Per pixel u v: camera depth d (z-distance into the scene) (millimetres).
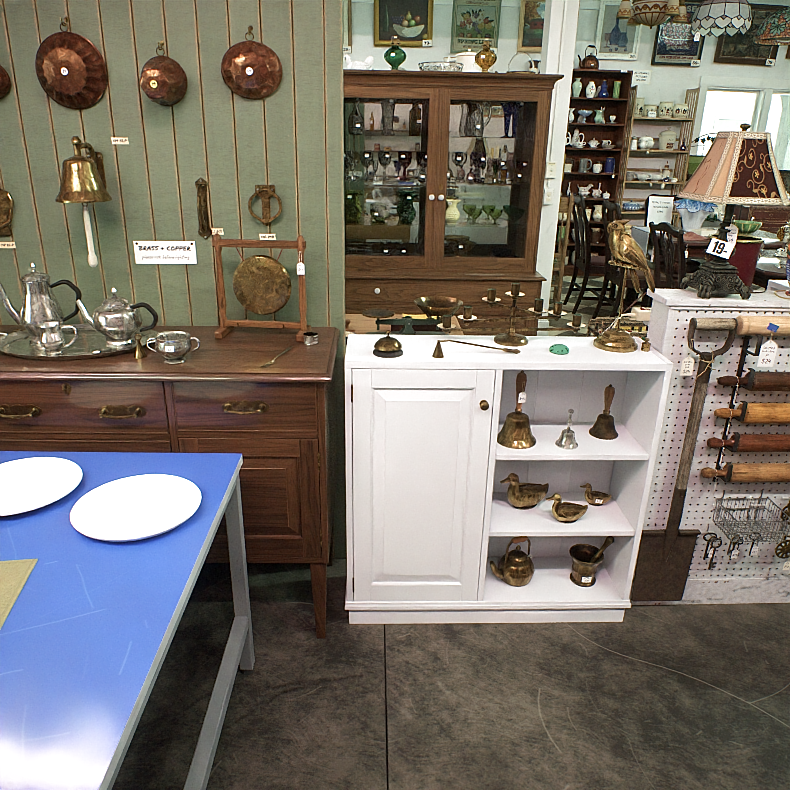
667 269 4480
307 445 1776
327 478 1854
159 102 1811
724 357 1893
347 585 2050
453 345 1923
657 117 7098
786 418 1902
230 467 1611
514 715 1780
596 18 7001
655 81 7248
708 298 1815
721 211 7562
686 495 2064
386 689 1861
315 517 1861
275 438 1769
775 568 2180
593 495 2137
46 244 1990
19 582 1178
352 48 7057
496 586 2163
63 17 1763
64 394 1703
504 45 7081
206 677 1887
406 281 3871
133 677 977
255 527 1872
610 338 1904
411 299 3912
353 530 1976
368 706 1802
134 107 1854
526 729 1737
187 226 1982
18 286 2035
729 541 2134
